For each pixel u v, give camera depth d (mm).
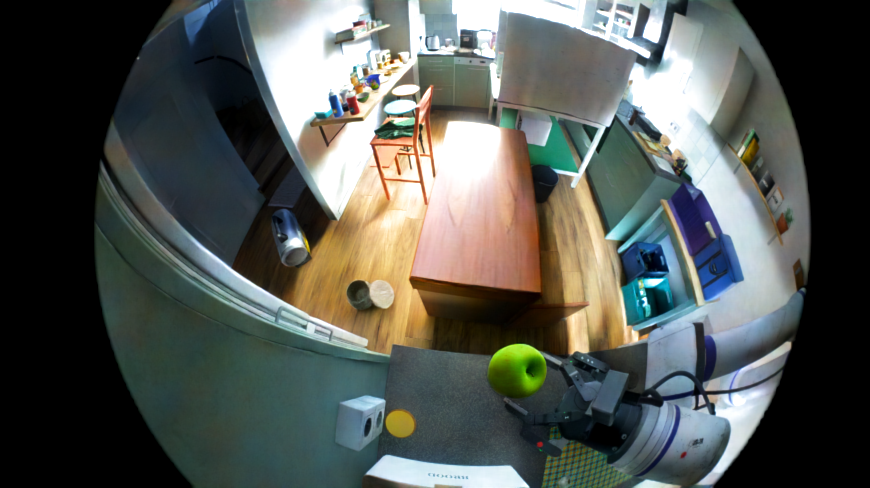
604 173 1883
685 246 954
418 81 2640
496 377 237
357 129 2058
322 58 1200
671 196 1237
